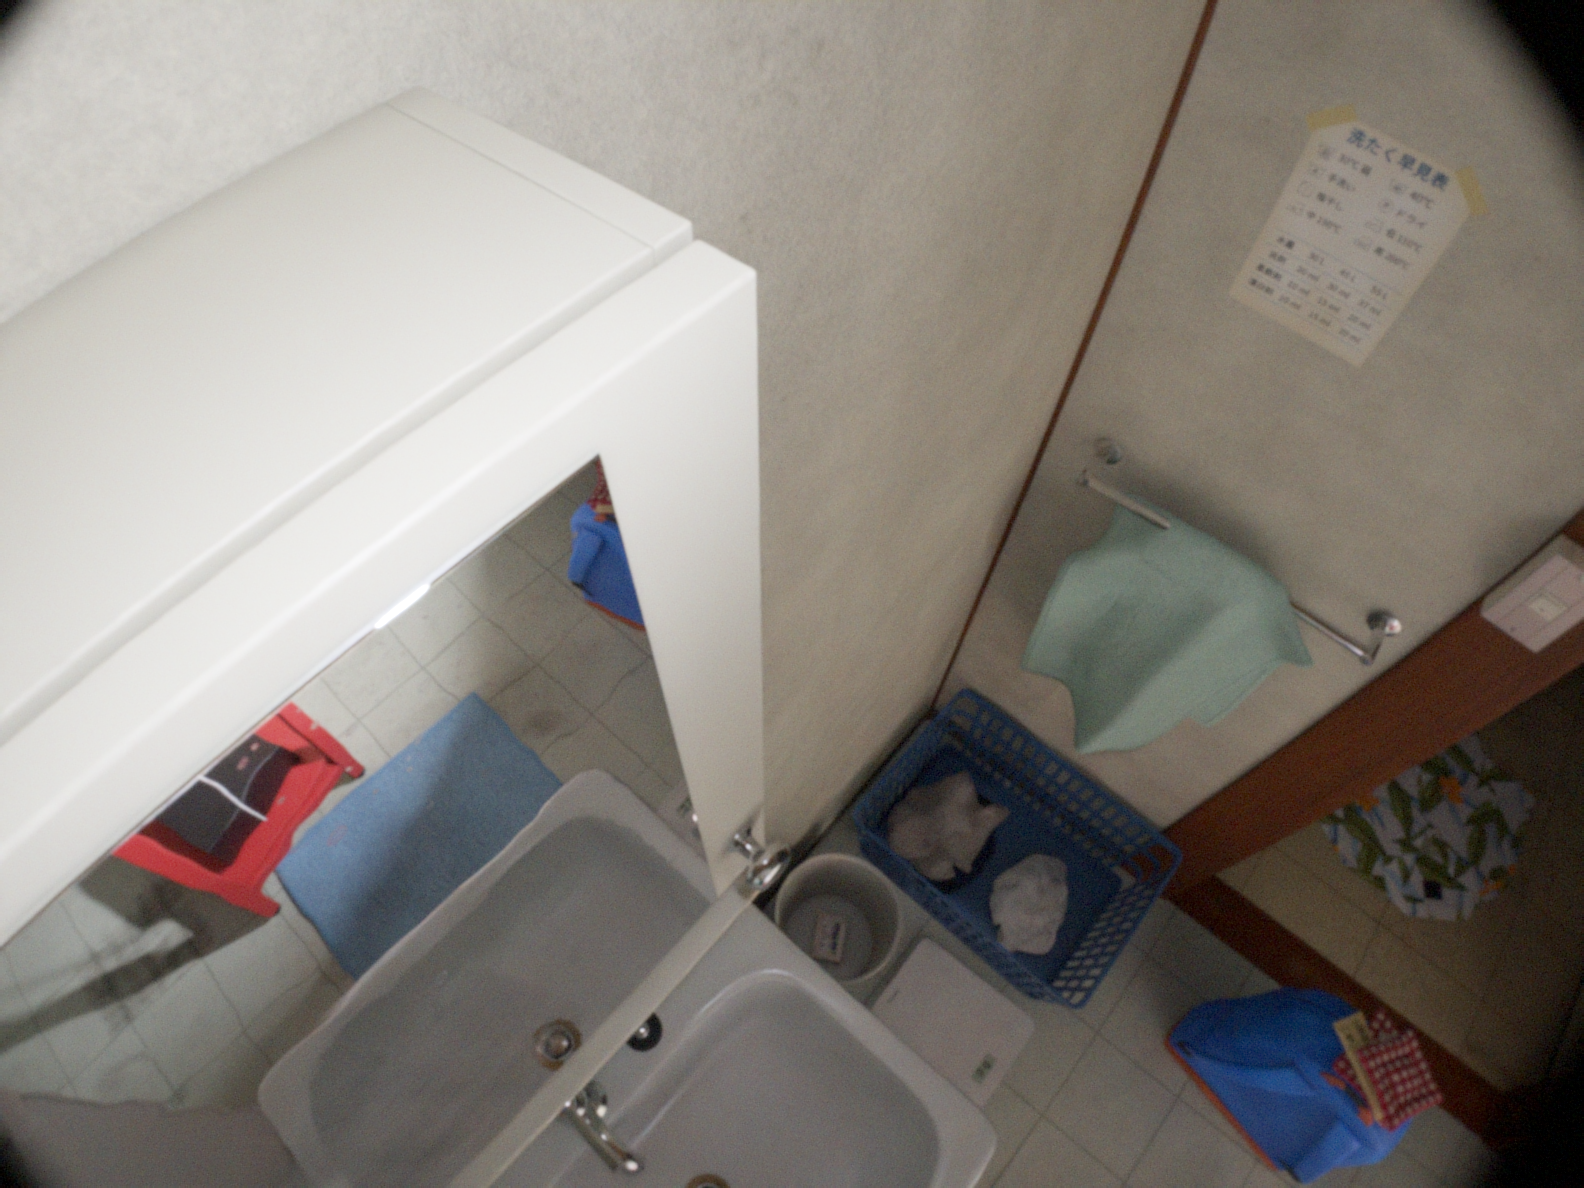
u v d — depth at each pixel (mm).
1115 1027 1592
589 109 264
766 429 492
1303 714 1103
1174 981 1633
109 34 151
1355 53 580
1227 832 1396
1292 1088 1204
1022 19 432
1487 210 581
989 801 1833
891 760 1900
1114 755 1506
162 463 141
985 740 1824
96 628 123
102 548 131
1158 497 1046
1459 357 676
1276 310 777
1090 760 1576
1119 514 1056
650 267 173
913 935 1699
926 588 1103
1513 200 561
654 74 275
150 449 143
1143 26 562
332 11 186
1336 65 597
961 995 1613
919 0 356
